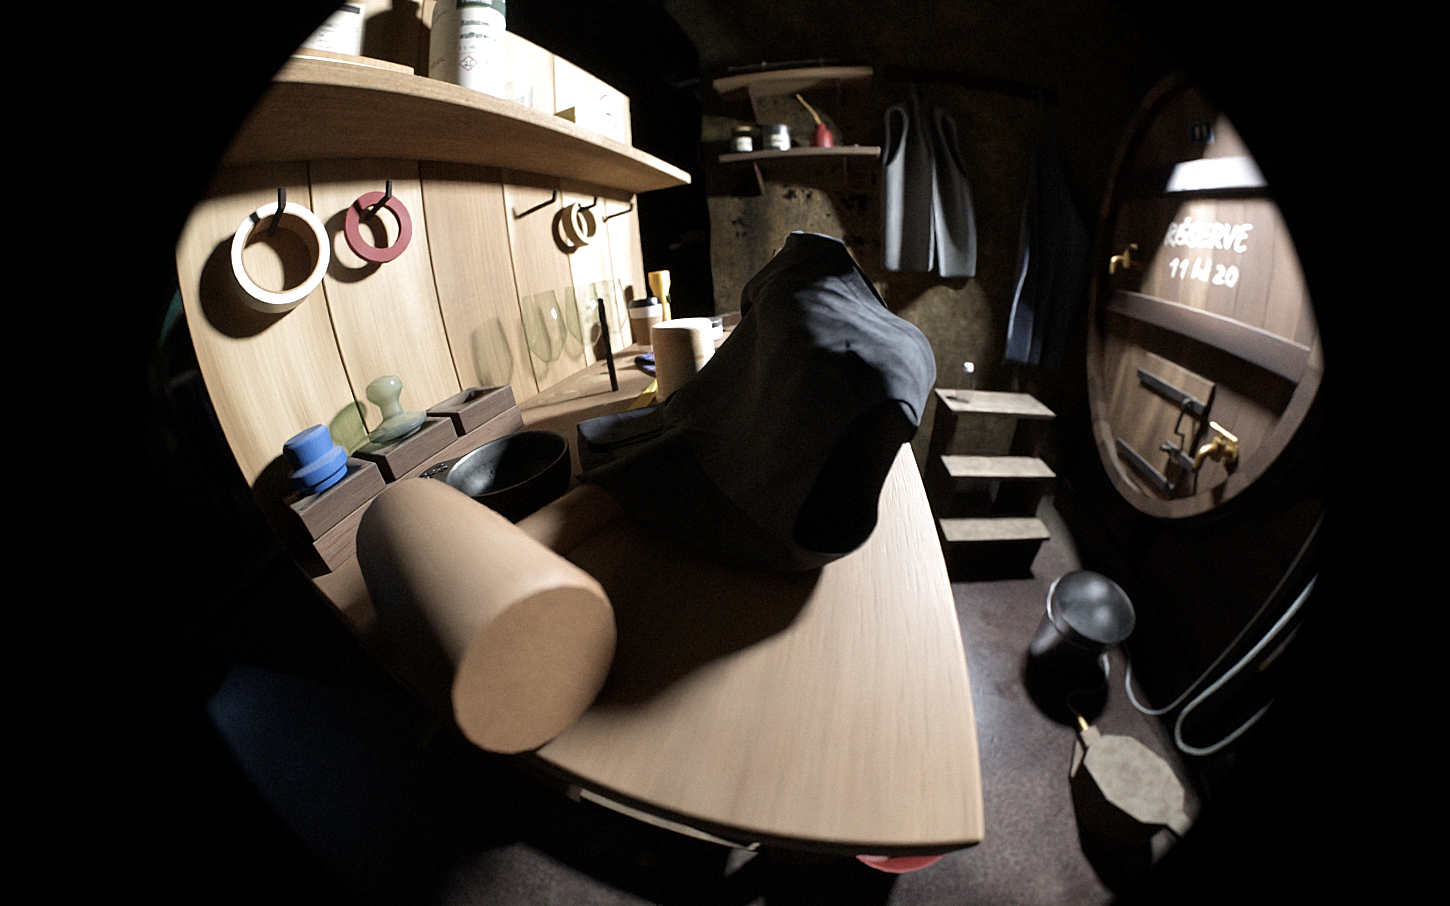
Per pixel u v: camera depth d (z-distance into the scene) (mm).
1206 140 264
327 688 709
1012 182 987
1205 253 409
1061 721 632
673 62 1787
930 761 99
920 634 153
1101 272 850
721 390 298
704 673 148
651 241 4892
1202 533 542
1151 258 620
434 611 86
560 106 450
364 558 116
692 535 207
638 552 222
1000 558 1239
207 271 90
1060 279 1057
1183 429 572
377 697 752
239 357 138
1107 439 907
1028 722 668
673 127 3538
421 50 191
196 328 93
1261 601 297
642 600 188
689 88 1173
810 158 1073
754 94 1041
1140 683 612
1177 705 453
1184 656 506
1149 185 506
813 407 189
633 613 180
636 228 778
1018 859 367
